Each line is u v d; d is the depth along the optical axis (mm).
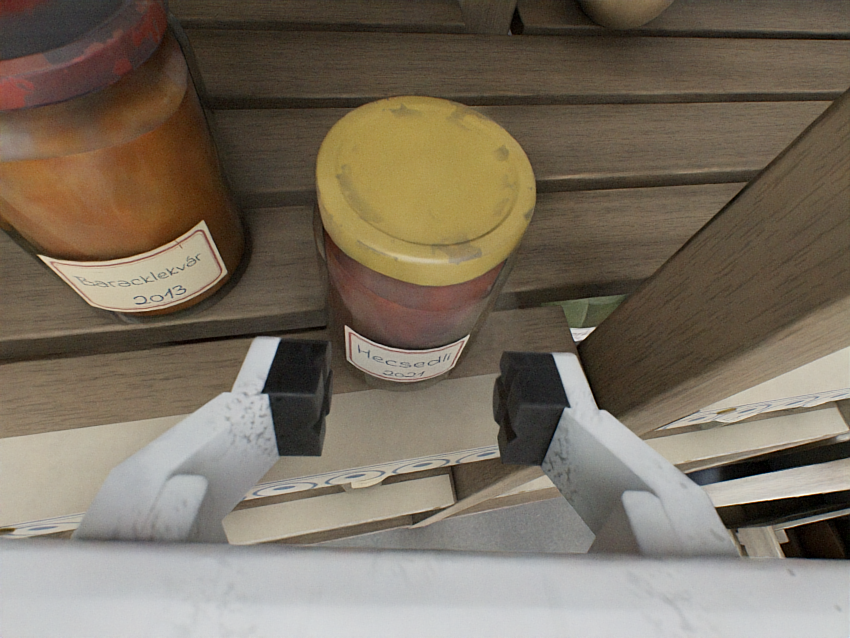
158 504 62
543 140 267
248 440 80
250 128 242
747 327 124
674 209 256
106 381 177
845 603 52
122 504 61
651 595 51
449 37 298
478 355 202
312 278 208
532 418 86
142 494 63
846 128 96
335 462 174
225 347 189
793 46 347
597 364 197
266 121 246
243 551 52
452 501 478
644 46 322
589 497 84
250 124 243
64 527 178
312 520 454
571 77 296
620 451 76
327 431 179
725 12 357
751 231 120
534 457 93
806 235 106
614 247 239
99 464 164
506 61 295
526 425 87
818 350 132
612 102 302
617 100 301
